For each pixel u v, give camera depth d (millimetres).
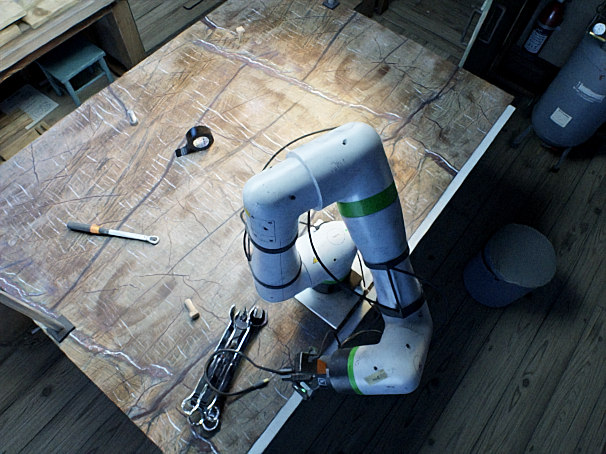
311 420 1885
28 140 2143
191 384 1199
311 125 1632
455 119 1675
